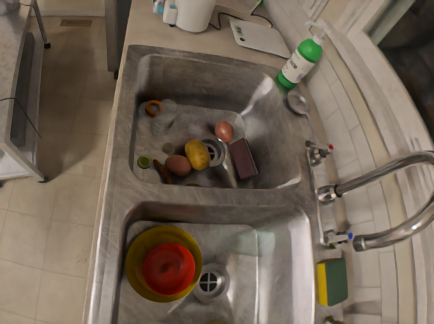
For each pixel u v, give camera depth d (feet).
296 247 1.238
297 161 1.436
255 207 1.286
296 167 1.434
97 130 4.942
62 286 3.328
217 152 2.248
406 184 0.690
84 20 7.068
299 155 1.452
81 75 5.761
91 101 5.337
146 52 1.922
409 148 0.791
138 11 2.297
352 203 1.167
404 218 0.705
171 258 1.621
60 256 3.602
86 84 5.606
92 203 4.136
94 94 5.448
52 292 3.257
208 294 1.563
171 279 1.534
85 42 6.470
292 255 1.252
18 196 4.117
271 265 1.442
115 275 1.067
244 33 2.116
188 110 2.430
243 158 1.978
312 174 1.330
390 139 0.848
